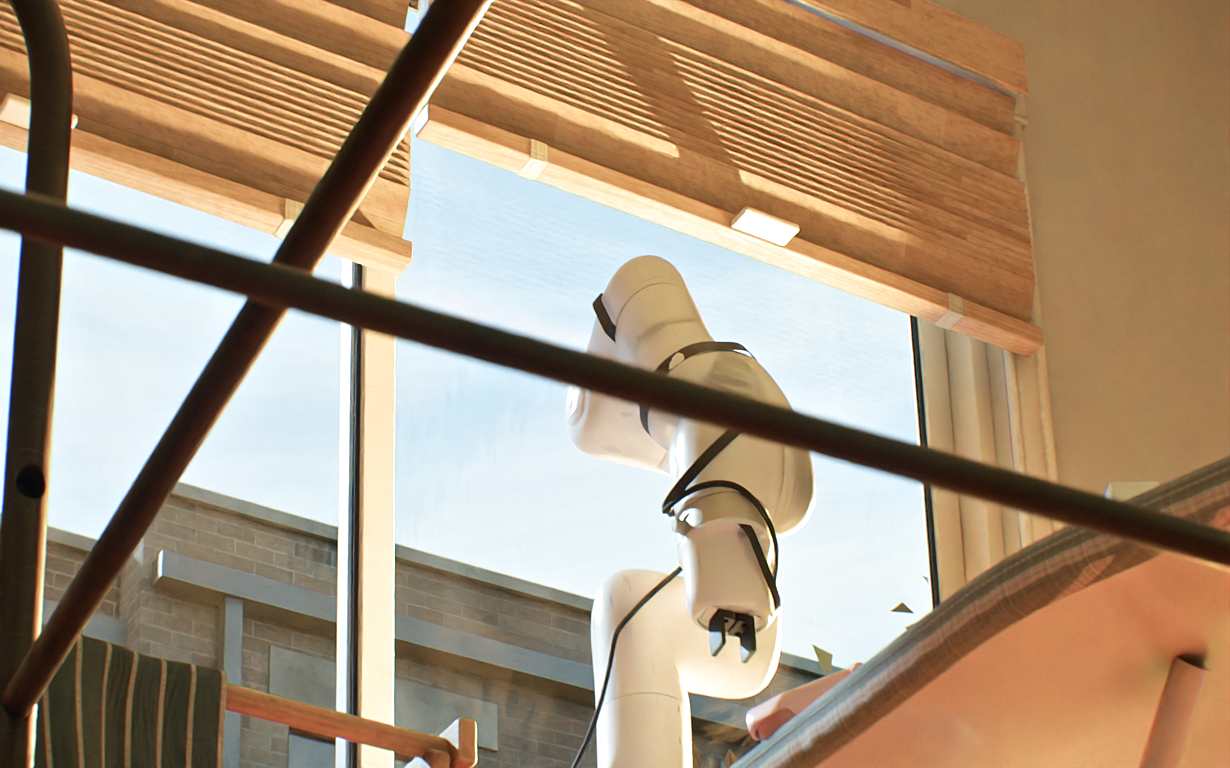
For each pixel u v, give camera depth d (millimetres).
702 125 3348
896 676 1771
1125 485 1832
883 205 3468
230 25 3023
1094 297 3704
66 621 1505
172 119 2936
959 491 390
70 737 1826
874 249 3445
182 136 2941
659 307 2353
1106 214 3783
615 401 2425
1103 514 400
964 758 1853
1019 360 3557
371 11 3157
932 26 3617
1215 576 1656
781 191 3381
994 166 3634
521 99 3213
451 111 3140
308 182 3010
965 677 1754
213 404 1326
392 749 1986
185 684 1900
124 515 1419
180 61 2966
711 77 3388
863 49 3566
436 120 3122
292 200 2971
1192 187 3911
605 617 2309
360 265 3130
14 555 1637
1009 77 3663
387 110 1149
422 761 1997
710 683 2336
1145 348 3722
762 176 3373
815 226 3404
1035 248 3676
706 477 2194
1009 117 3677
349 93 3074
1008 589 1687
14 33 2865
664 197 3265
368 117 1161
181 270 342
